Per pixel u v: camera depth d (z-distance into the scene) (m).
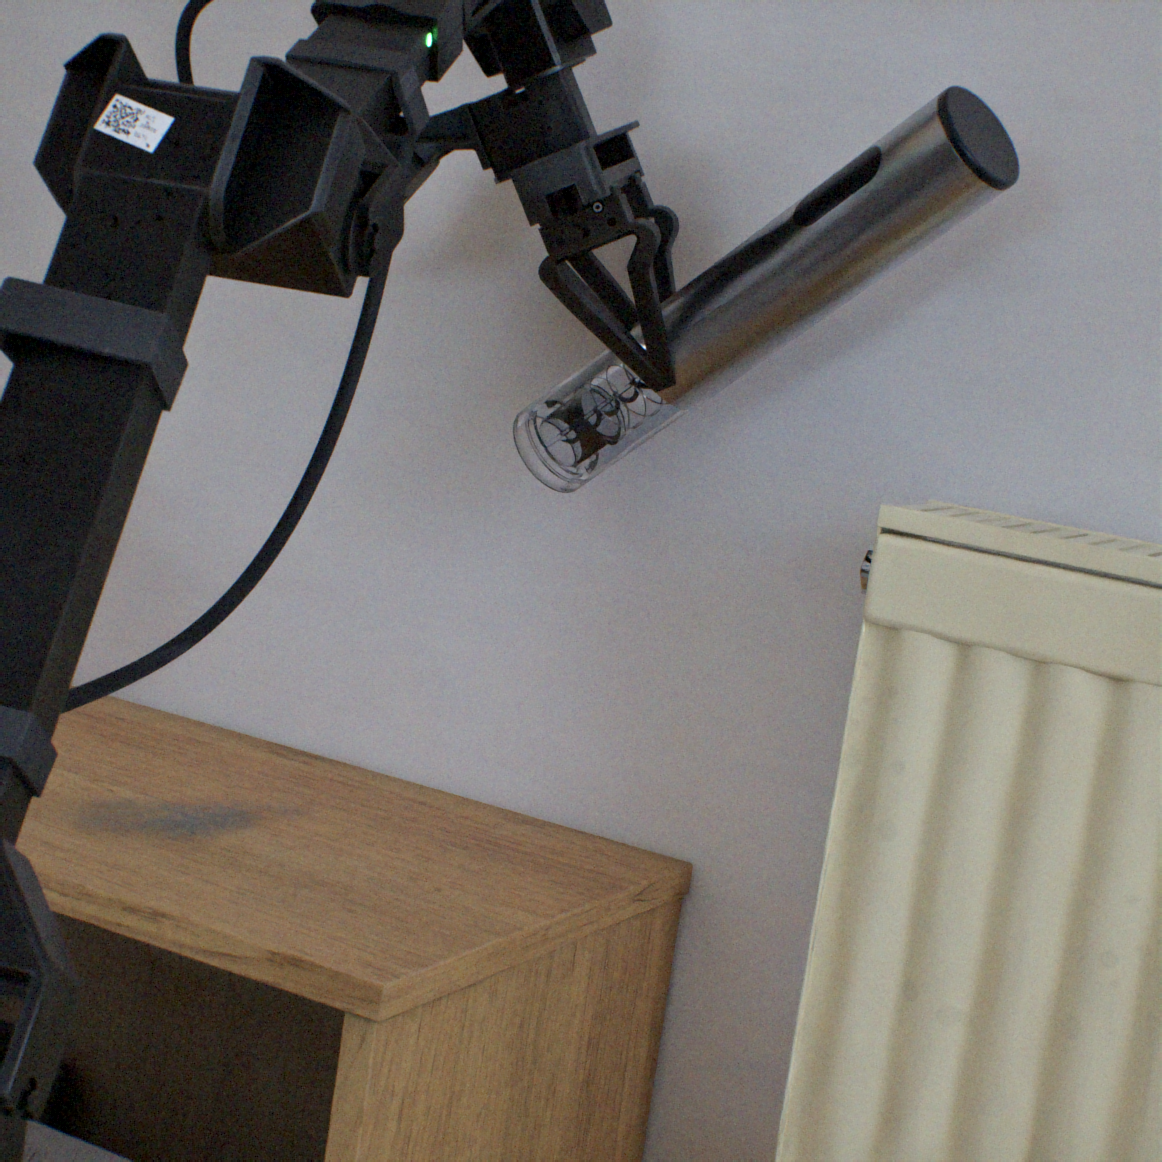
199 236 0.700
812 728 1.102
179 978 1.282
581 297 1.001
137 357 0.675
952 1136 0.995
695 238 1.113
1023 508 1.044
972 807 0.973
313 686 1.241
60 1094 1.329
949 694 0.980
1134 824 0.941
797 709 1.105
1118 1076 0.958
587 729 1.161
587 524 1.153
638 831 1.152
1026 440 1.041
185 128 0.708
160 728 1.240
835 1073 1.013
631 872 1.096
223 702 1.271
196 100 0.712
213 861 1.017
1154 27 1.002
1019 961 0.968
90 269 0.693
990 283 1.044
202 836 1.052
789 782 1.110
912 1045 0.994
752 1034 1.129
